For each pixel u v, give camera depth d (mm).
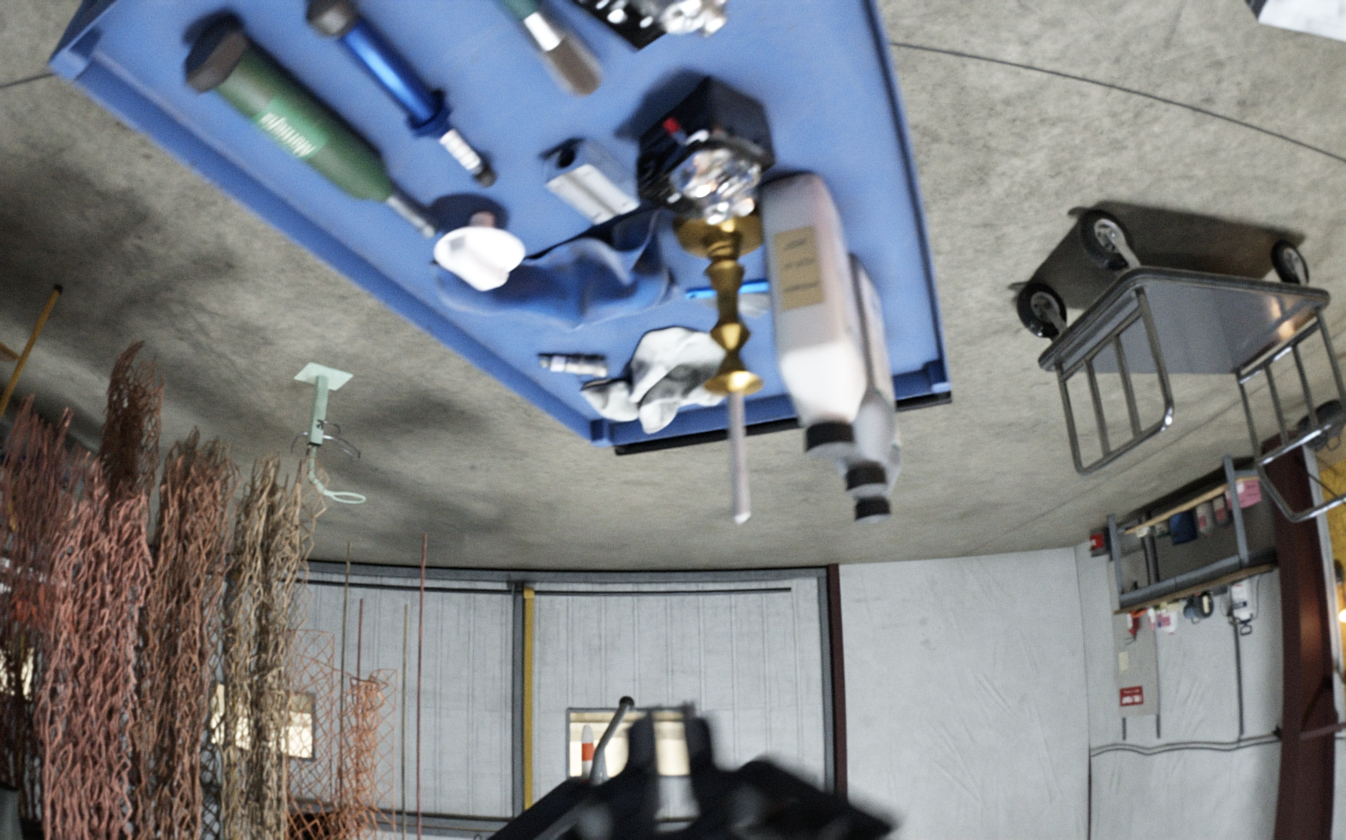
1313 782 3278
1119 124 1700
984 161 1904
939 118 1763
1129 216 2075
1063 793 6551
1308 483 4078
